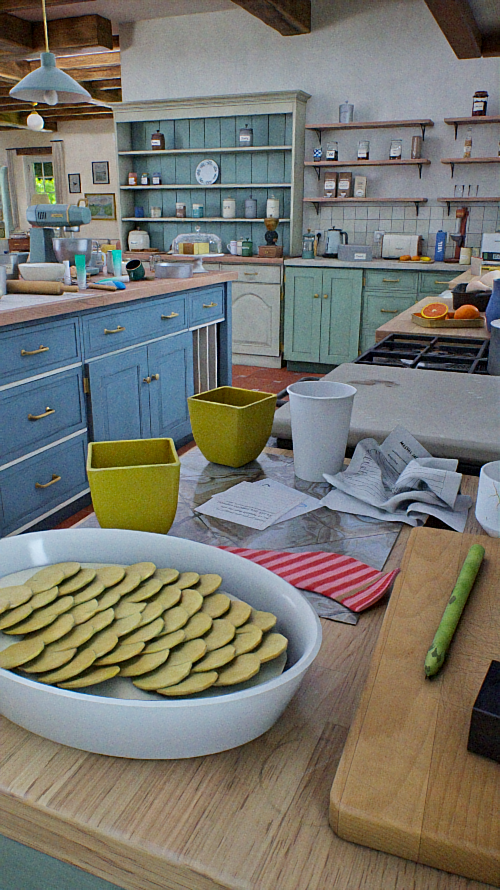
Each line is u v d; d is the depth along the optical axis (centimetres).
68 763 40.4
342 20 511.9
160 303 322.3
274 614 49.8
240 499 77.4
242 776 39.5
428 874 33.7
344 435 81.6
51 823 37.7
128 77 591.9
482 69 485.6
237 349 574.4
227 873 33.7
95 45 563.6
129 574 53.5
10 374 235.7
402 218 535.0
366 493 76.3
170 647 43.9
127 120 576.2
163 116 562.6
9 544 55.9
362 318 516.6
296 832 36.0
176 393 344.3
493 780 36.6
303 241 531.3
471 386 115.7
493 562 59.7
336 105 531.5
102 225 1167.3
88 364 272.3
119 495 63.0
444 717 41.2
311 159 551.3
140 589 51.6
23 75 715.1
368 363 152.3
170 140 591.0
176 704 37.3
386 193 536.4
